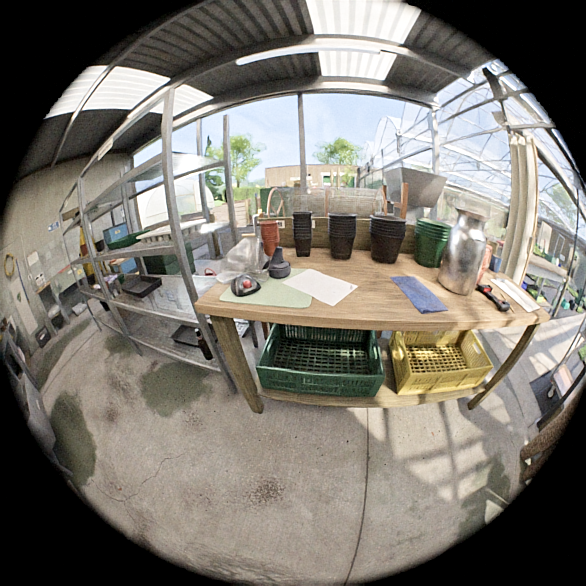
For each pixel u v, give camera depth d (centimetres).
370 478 54.4
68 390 58.9
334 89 167.3
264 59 106.2
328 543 21.9
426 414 80.4
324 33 54.6
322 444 76.8
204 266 316.3
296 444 77.6
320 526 32.6
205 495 43.5
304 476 60.3
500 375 53.3
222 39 49.2
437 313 43.9
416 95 133.3
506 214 831.7
